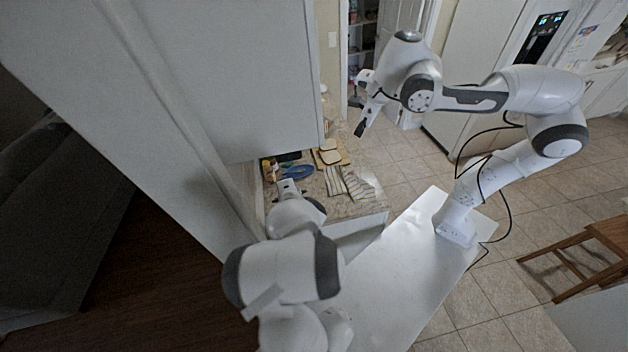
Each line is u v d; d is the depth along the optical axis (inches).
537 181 87.33
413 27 86.97
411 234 43.63
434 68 21.24
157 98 15.55
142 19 15.17
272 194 45.84
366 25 146.75
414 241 42.60
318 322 15.74
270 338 13.18
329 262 13.53
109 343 60.78
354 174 47.44
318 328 15.18
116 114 15.65
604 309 45.50
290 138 25.17
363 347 32.17
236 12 16.02
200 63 17.84
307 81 20.85
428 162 98.96
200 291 68.37
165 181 20.89
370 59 163.75
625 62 84.06
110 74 13.88
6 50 12.05
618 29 88.78
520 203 81.12
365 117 29.14
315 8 70.06
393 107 116.64
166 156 18.98
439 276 37.97
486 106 21.04
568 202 79.92
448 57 85.80
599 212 76.36
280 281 13.27
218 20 16.12
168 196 22.34
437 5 76.69
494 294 61.87
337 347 20.70
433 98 20.87
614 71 86.24
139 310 65.96
